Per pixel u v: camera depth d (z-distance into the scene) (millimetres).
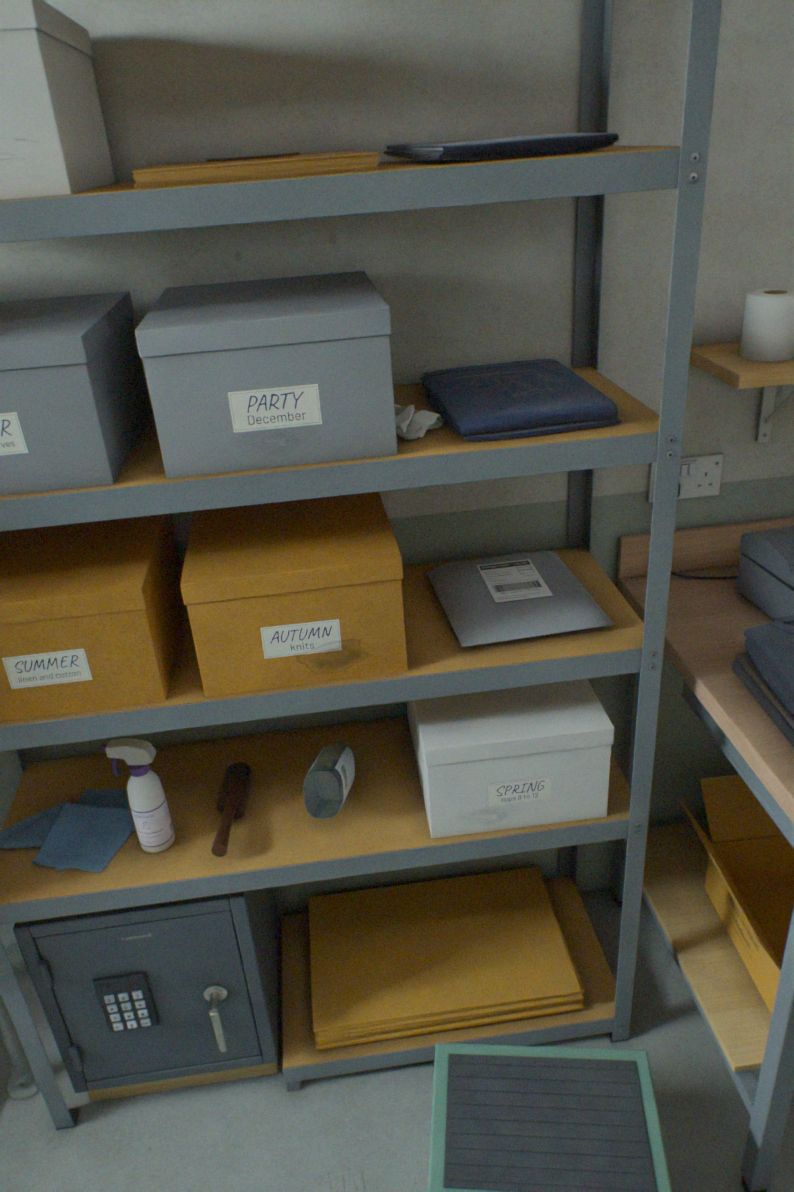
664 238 1540
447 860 1590
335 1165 1699
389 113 1400
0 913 1520
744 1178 1606
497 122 1424
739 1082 1591
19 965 2142
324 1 1321
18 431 1163
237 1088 1851
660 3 1376
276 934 2084
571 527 1768
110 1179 1704
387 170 1068
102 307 1310
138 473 1247
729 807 1924
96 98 1296
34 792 1777
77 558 1397
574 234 1518
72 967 1624
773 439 1742
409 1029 1835
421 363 1588
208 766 1814
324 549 1366
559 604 1486
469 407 1309
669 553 1349
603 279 1559
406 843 1580
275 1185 1674
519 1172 1407
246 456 1218
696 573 1822
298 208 1068
